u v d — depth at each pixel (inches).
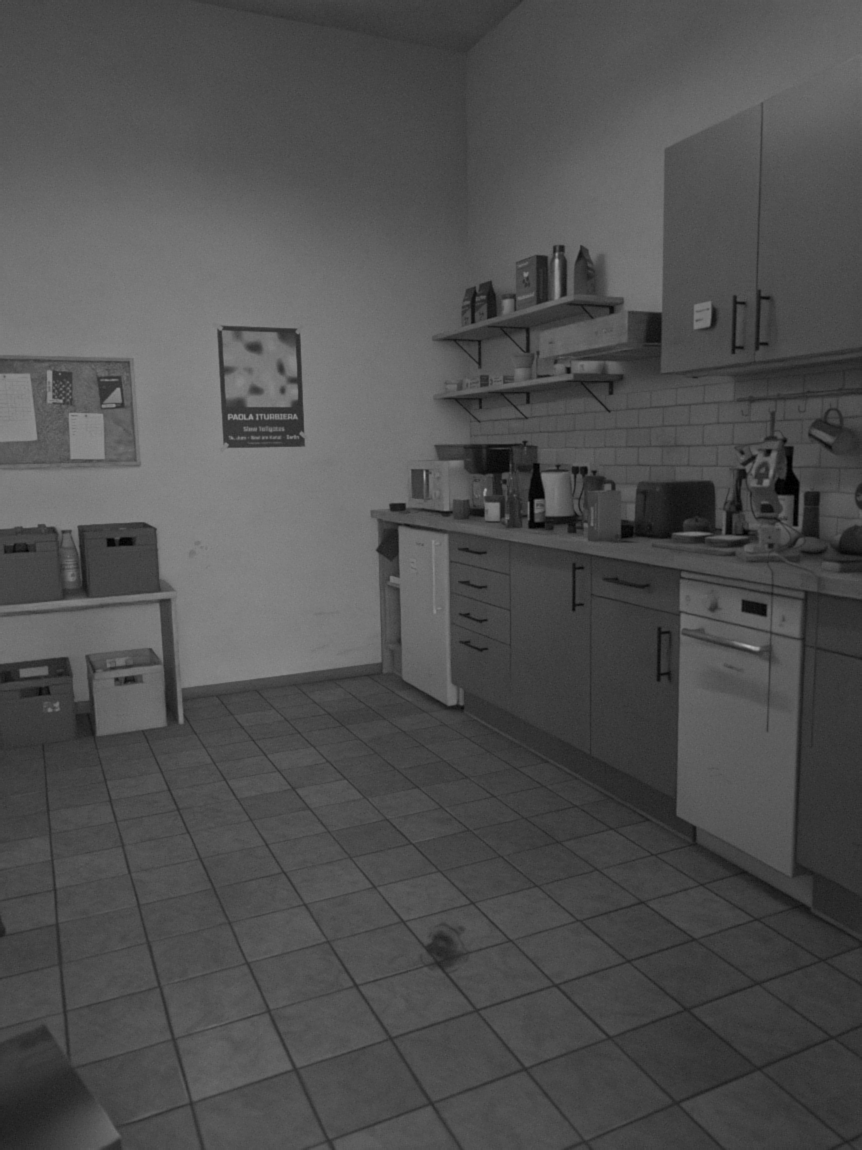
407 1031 73.39
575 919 90.22
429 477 174.24
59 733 149.47
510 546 136.08
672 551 102.32
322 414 178.87
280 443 175.84
